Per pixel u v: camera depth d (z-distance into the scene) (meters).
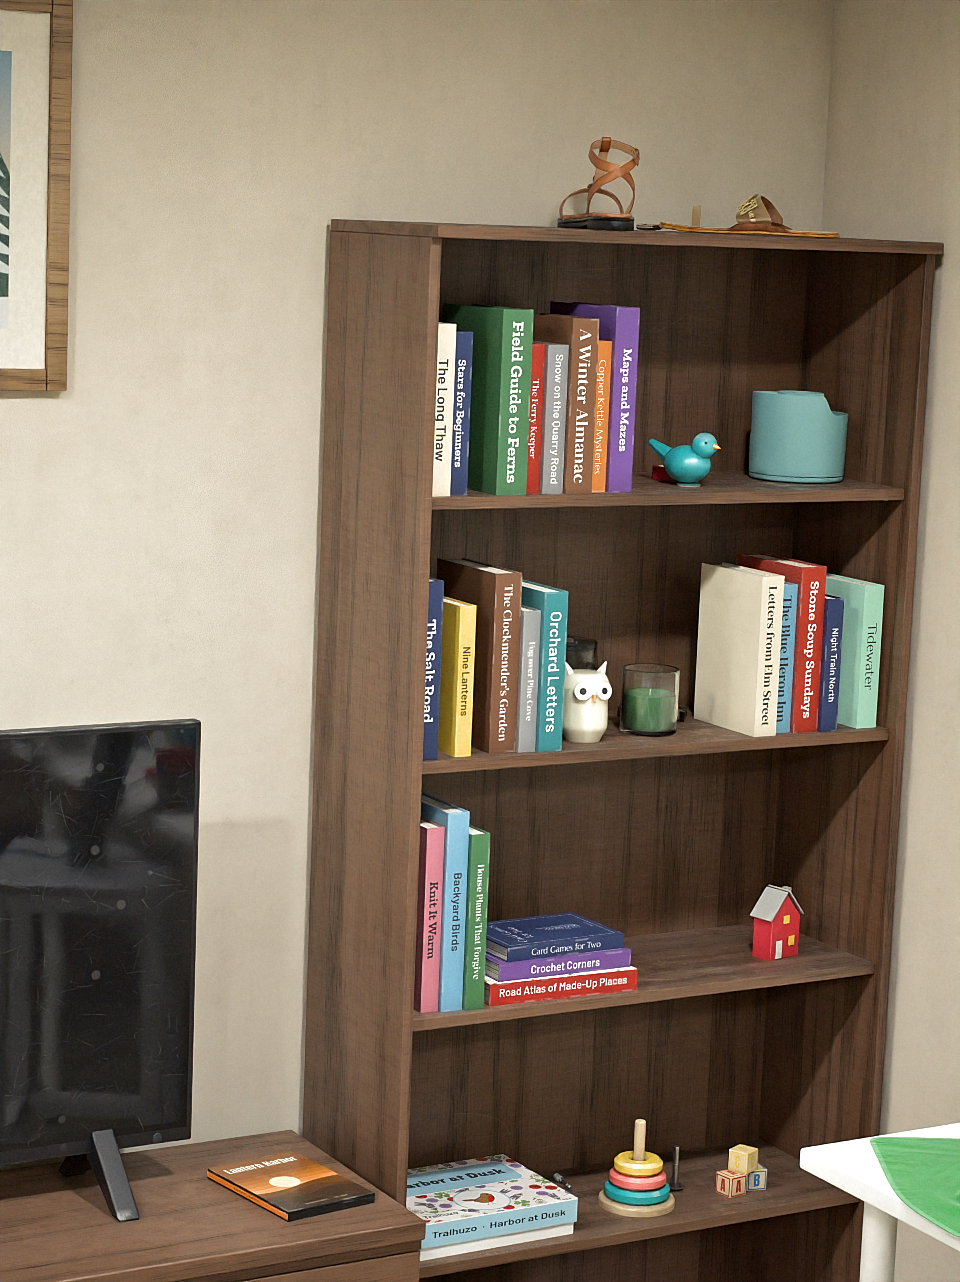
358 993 3.798
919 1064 4.074
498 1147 4.131
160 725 3.570
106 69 3.600
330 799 3.846
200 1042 3.882
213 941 3.868
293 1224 3.562
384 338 3.653
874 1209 3.256
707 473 3.882
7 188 3.548
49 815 3.512
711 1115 4.318
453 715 3.706
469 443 3.725
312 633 3.872
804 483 4.005
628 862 4.168
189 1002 3.650
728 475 4.080
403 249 3.598
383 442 3.668
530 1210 3.883
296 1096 3.972
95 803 3.541
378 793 3.723
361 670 3.750
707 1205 4.063
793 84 4.127
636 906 4.187
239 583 3.805
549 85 3.924
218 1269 3.452
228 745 3.834
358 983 3.797
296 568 3.844
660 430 4.079
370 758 3.738
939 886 4.017
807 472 3.992
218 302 3.726
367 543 3.719
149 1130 3.649
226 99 3.688
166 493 3.731
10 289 3.571
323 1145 3.911
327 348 3.796
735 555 4.179
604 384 3.743
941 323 3.960
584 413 3.718
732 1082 4.328
